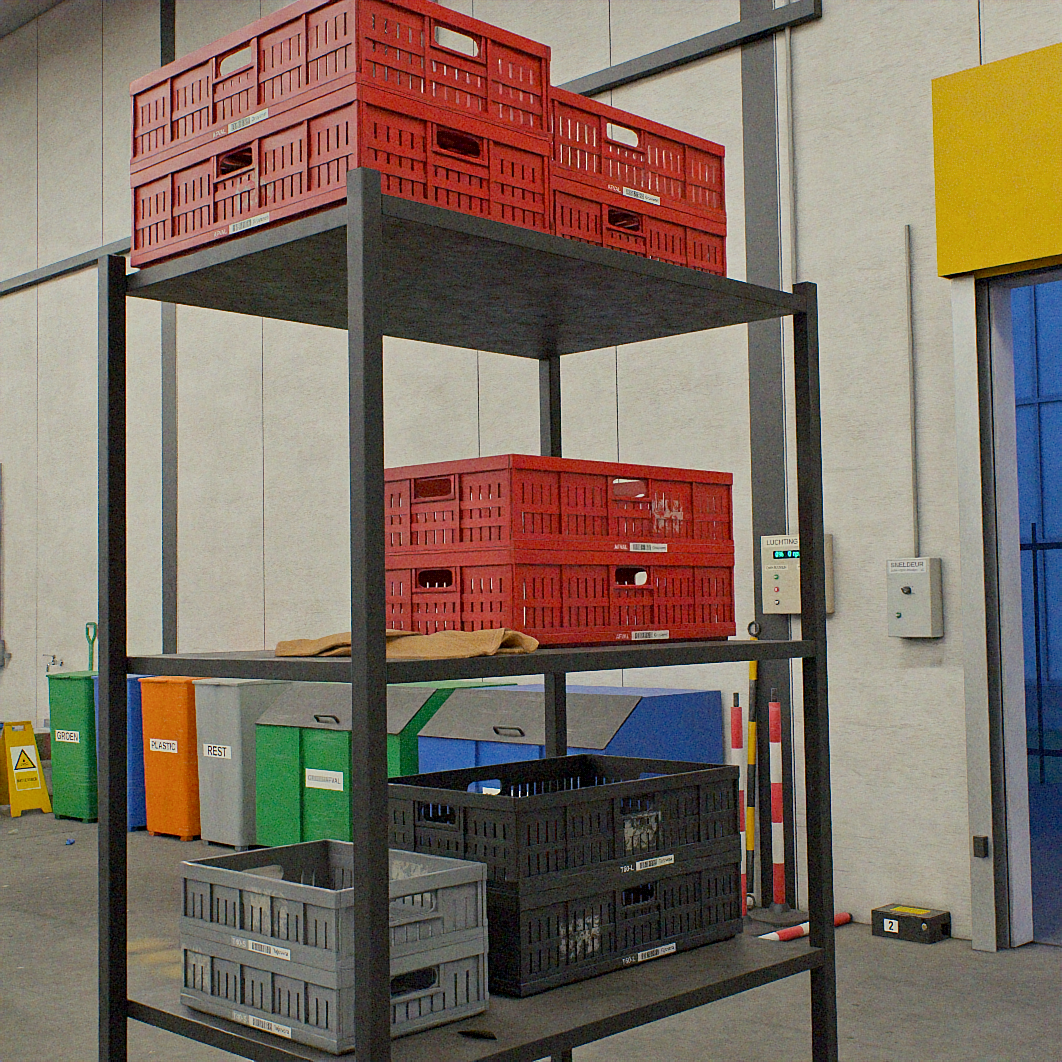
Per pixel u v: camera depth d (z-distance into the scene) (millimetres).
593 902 2515
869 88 6288
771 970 2577
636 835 2605
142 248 2448
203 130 2329
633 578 3003
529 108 2320
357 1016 1956
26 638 11381
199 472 9776
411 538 2596
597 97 7379
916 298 6105
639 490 2998
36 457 11347
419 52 2158
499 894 2413
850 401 6312
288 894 2167
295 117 2159
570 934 2464
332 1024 2099
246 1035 2203
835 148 6398
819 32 6472
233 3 9645
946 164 5805
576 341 3021
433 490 2814
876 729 6182
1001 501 5833
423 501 2573
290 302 2591
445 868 2358
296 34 2173
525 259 2298
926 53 6103
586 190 2583
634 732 6255
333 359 8809
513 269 2365
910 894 6051
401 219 2049
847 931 6051
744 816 6085
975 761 5727
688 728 6517
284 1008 2178
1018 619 5888
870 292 6258
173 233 2391
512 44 2293
